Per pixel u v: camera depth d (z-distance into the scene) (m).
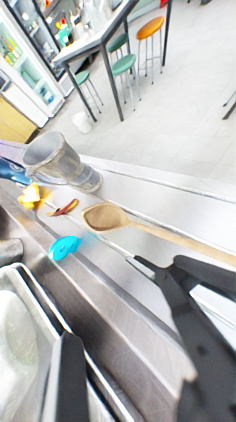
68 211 0.264
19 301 0.161
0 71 1.618
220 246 0.141
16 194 0.385
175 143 1.083
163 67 1.496
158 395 0.092
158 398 0.091
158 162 1.091
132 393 0.098
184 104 1.182
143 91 1.504
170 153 1.071
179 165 1.001
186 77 1.286
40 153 0.174
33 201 0.332
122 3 0.797
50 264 0.175
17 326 0.150
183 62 1.379
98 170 0.267
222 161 0.877
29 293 0.124
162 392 0.091
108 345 0.115
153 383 0.095
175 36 1.602
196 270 0.054
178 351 0.128
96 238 0.213
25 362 0.131
